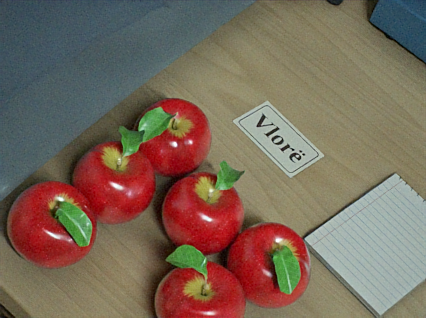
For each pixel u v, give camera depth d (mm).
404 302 1040
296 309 1004
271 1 1268
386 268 1050
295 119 1157
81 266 976
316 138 1148
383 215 1092
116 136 1081
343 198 1104
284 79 1192
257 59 1201
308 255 975
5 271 953
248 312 989
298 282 939
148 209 1034
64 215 917
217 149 1103
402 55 1266
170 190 993
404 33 1253
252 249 955
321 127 1160
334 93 1197
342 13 1286
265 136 1130
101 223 997
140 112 1109
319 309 1011
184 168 1029
